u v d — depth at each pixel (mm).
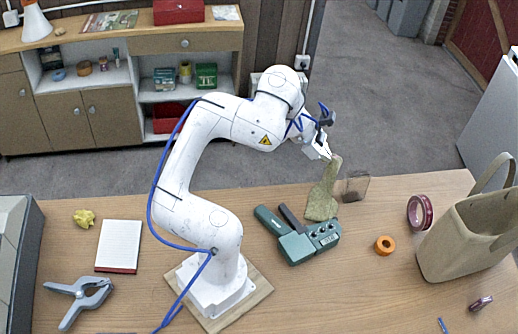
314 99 2789
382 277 875
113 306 763
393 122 2712
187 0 1682
